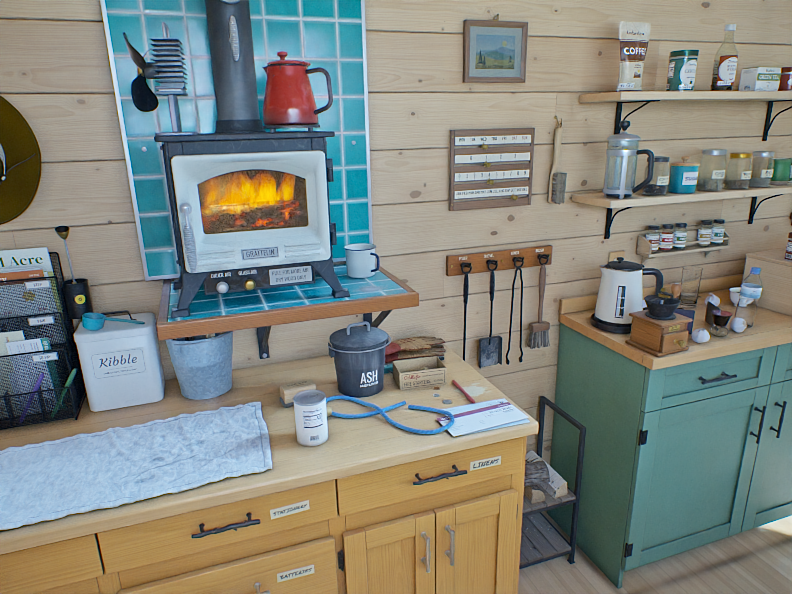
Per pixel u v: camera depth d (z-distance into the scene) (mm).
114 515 1095
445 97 1736
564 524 2267
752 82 1898
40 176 1398
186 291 1287
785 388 1967
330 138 1617
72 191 1467
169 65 1140
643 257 2166
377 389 1561
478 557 1480
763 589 1979
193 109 1477
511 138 1832
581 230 2048
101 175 1479
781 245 2425
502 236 1943
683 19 1946
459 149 1782
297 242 1316
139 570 1175
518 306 2048
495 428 1371
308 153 1268
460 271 1903
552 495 2022
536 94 1837
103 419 1456
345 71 1580
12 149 1384
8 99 1367
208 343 1495
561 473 2243
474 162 1812
